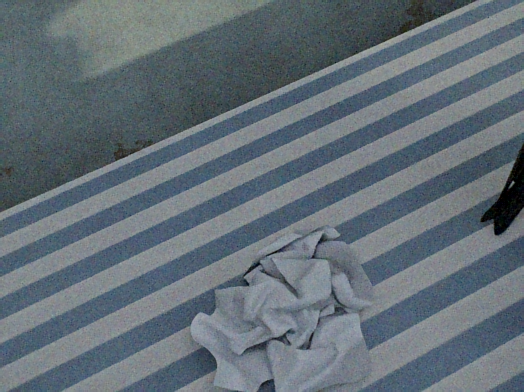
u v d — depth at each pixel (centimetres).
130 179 70.0
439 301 55.3
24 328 59.5
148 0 100.9
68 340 58.0
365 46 126.5
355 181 65.3
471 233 59.3
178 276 60.8
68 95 103.4
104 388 54.5
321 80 76.2
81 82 103.2
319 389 49.7
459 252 58.2
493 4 80.9
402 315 54.9
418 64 75.5
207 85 114.6
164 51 107.0
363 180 65.3
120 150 113.7
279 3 112.1
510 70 72.7
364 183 65.0
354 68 76.7
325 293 51.7
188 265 61.5
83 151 110.3
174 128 116.4
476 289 55.5
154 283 60.7
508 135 66.4
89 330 58.4
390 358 52.6
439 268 57.4
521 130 66.6
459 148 66.2
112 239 64.9
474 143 66.4
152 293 60.0
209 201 66.4
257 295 52.3
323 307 55.5
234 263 60.9
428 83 73.2
